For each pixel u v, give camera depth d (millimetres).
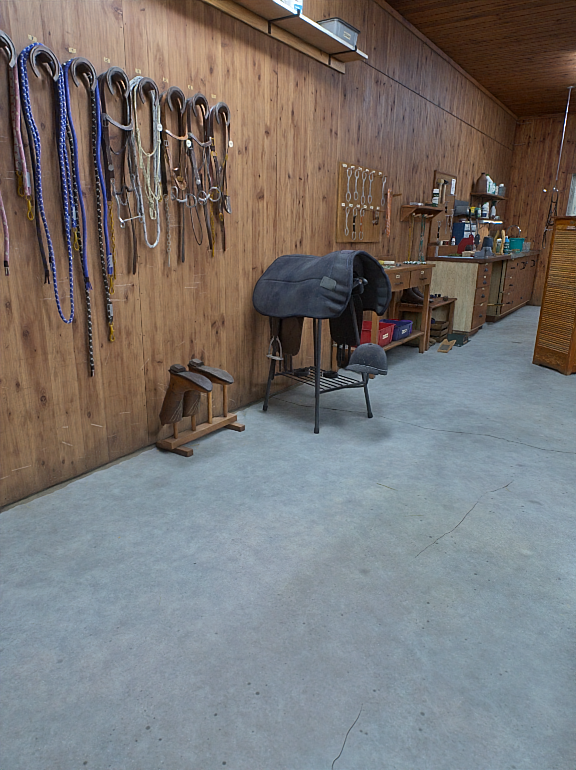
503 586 1862
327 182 4063
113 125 2431
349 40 3662
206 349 3233
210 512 2307
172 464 2764
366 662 1524
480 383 4345
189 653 1544
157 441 2965
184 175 2843
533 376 4587
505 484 2615
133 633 1616
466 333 5916
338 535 2153
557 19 4599
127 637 1600
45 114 2161
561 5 4316
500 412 3656
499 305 7019
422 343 5335
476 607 1756
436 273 6133
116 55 2382
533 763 1243
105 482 2558
